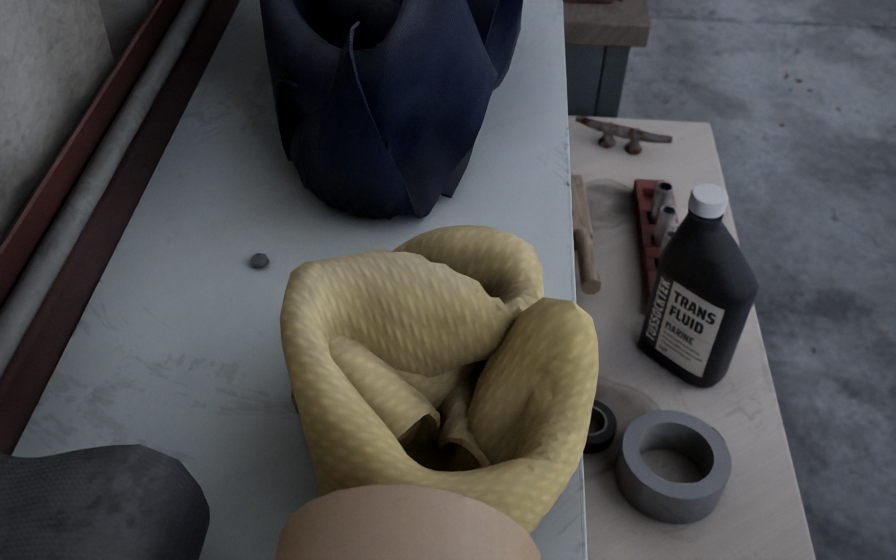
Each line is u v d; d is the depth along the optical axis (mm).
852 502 1817
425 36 521
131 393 495
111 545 346
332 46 542
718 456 916
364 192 565
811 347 2117
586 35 1426
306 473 456
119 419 482
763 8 3314
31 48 523
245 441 471
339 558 309
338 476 388
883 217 2452
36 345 527
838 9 3300
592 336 391
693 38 3164
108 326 532
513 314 410
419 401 412
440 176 604
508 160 644
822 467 1877
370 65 519
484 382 420
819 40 3141
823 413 1978
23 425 485
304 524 331
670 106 2857
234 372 505
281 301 545
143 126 684
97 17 606
